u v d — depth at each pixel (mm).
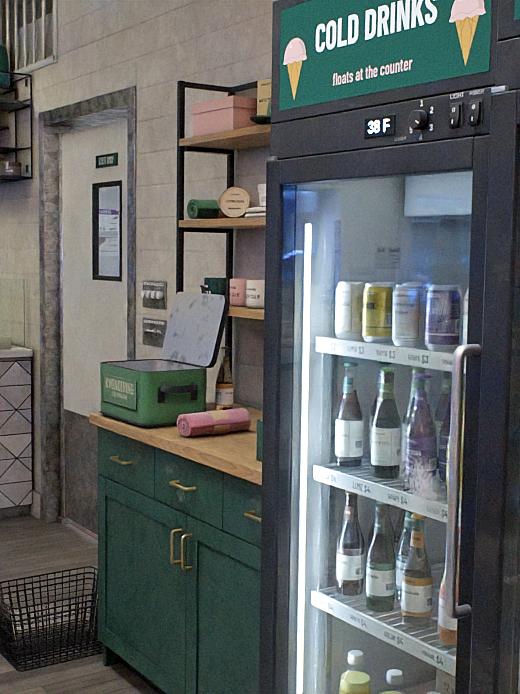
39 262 5204
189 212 3410
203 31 3755
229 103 3203
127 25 4273
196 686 2905
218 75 3680
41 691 3279
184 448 2850
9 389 5286
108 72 4447
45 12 5011
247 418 3046
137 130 4237
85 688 3306
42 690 3287
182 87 3436
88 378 4944
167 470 2992
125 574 3279
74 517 5162
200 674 2889
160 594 3077
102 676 3401
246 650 2675
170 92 3985
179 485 2869
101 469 3387
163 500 3022
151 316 4203
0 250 5716
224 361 3362
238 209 3292
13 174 5198
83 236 4923
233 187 3297
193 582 2889
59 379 5253
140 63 4189
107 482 3351
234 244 3637
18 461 5350
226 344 3639
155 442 2998
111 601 3379
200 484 2831
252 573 2634
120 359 4634
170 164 4010
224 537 2733
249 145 3397
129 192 4306
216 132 3279
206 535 2815
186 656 2942
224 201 3305
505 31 1481
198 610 2883
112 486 3320
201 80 3782
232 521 2695
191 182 3879
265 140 3238
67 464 5210
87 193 4862
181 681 2975
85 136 4853
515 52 1467
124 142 4505
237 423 3031
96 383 4868
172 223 4017
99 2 4493
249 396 3596
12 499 5349
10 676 3391
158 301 4130
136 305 4313
